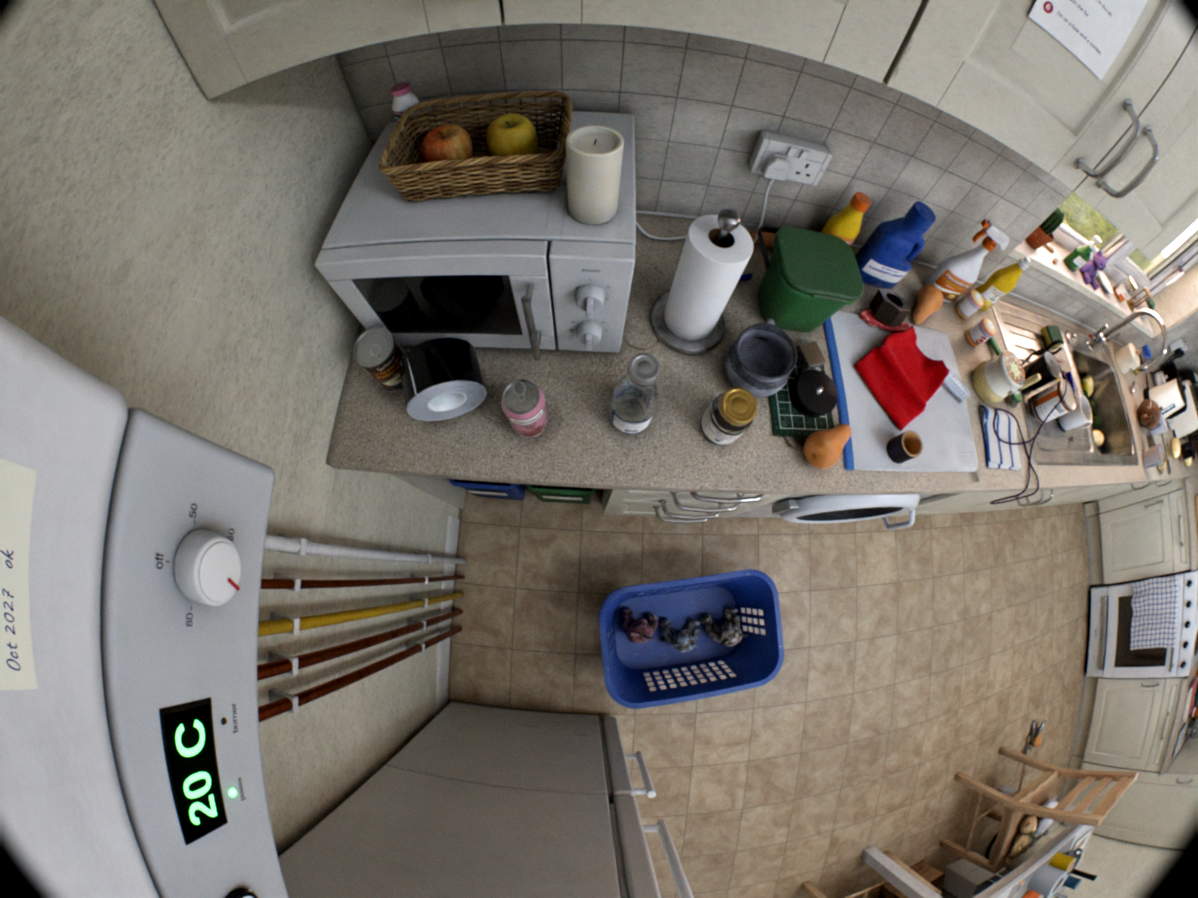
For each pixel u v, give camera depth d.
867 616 1.465
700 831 1.183
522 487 1.530
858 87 0.511
